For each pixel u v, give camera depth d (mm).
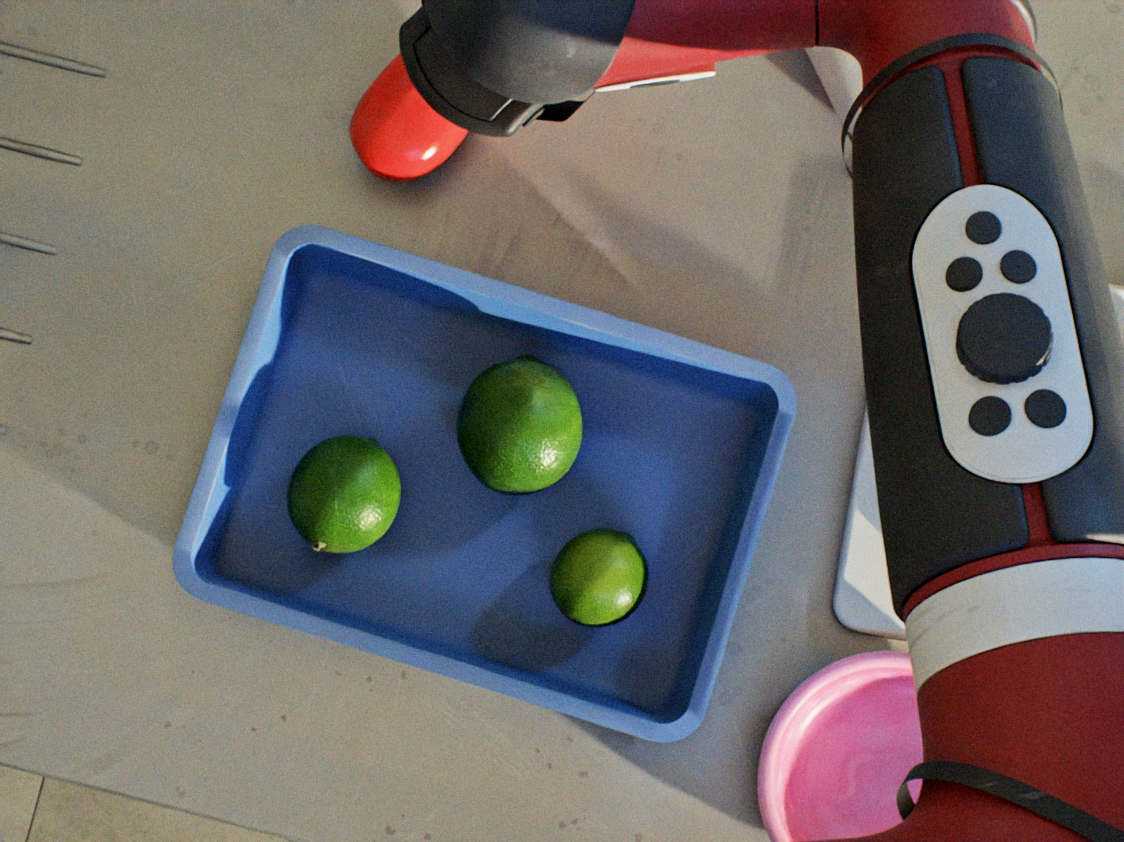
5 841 2319
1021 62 1038
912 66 1035
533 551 1449
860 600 1438
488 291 1423
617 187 1476
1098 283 1008
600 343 1441
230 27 1484
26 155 1475
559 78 1081
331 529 1405
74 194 1473
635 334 1422
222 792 1437
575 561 1408
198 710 1442
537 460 1403
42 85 1479
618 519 1452
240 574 1445
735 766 1442
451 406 1458
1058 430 965
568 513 1452
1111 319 1006
